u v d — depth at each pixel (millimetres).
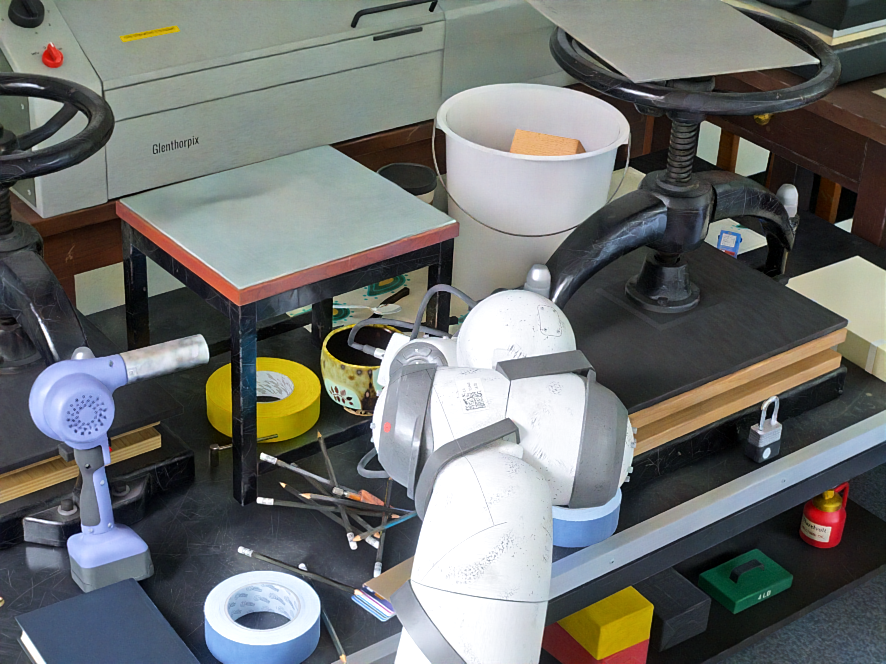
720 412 2088
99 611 1732
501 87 2475
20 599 1793
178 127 2541
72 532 1868
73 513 1872
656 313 2127
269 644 1694
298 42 2612
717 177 2127
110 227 2568
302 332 2329
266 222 1955
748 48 1981
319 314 2261
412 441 1333
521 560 1256
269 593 1784
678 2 2119
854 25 2747
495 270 2377
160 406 1944
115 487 1905
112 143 2479
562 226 2334
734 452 2120
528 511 1264
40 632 1698
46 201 2452
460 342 1459
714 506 2021
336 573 1863
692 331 2109
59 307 1834
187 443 2073
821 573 2590
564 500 1361
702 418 2068
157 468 1956
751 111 1856
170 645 1692
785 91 1873
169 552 1880
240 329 1841
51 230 2479
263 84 2601
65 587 1815
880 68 2827
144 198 1995
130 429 1914
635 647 2335
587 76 1903
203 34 2556
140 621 1722
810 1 2748
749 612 2498
